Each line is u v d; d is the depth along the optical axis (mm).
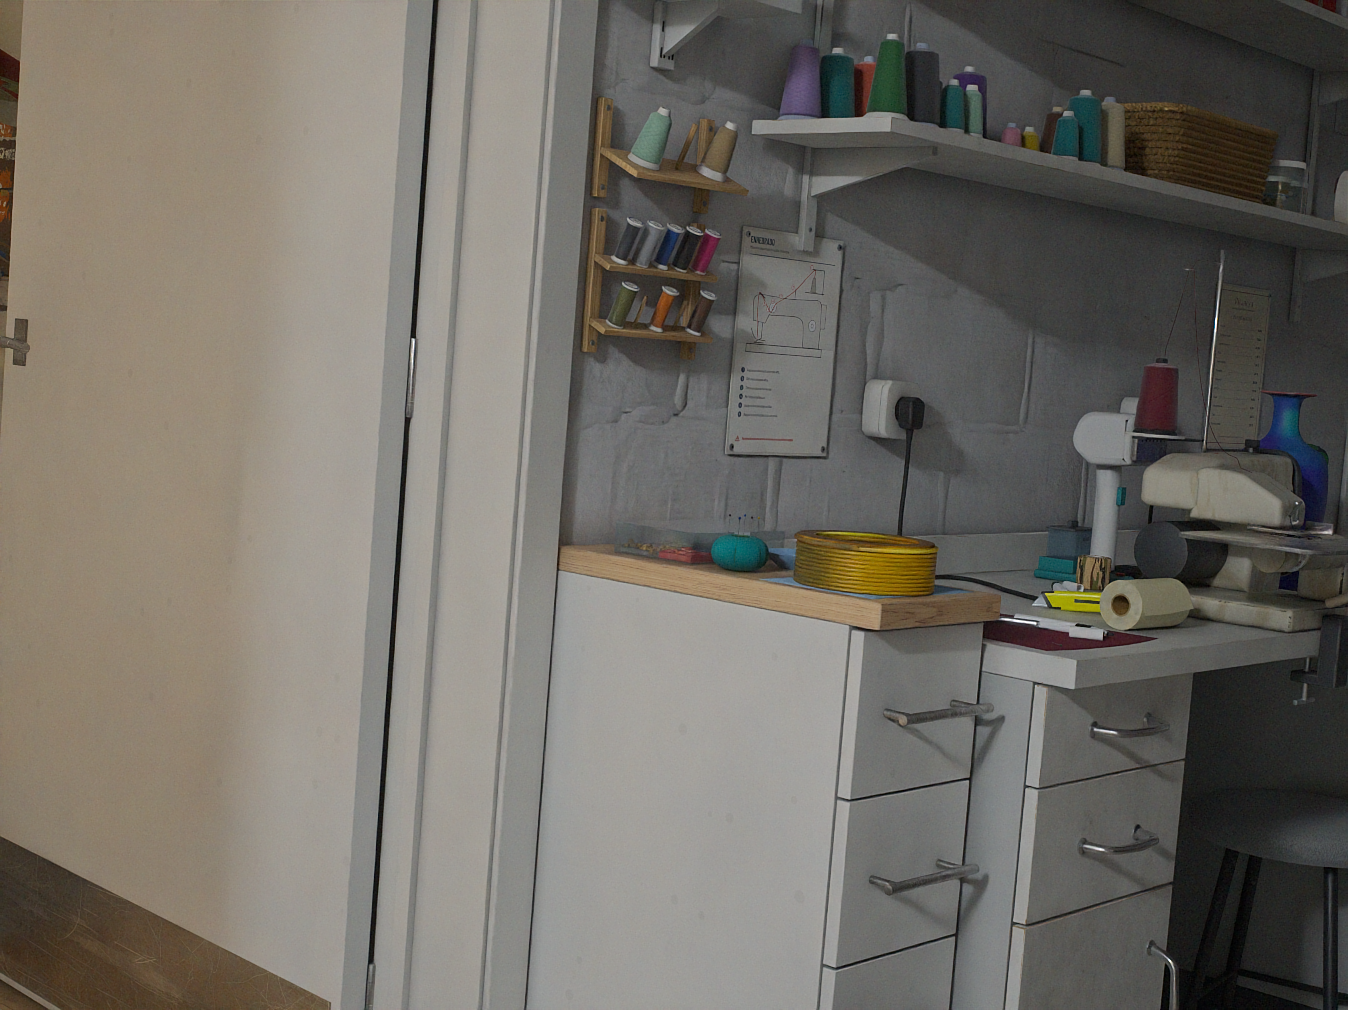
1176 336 3520
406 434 2726
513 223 2374
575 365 2427
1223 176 3127
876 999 2207
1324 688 3320
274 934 2638
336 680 2538
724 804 2248
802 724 2171
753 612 2218
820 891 2155
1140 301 3413
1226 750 3440
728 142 2470
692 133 2433
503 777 2397
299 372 2600
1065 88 3167
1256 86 3640
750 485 2697
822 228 2751
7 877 3188
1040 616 2594
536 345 2358
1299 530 2611
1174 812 2498
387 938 2537
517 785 2413
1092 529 3070
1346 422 4082
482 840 2414
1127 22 3282
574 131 2366
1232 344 3668
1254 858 3274
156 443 2861
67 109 3055
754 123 2595
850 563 2165
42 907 3102
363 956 2547
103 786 2968
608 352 2467
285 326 2624
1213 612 2686
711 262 2587
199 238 2779
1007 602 2726
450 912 2454
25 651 3149
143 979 2880
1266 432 3821
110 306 2958
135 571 2903
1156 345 3470
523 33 2361
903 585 2170
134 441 2906
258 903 2666
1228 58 3550
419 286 2501
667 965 2309
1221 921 3448
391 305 2468
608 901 2374
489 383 2403
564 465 2430
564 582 2423
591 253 2414
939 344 2988
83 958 3008
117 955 2934
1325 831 3016
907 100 2535
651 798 2325
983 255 3048
